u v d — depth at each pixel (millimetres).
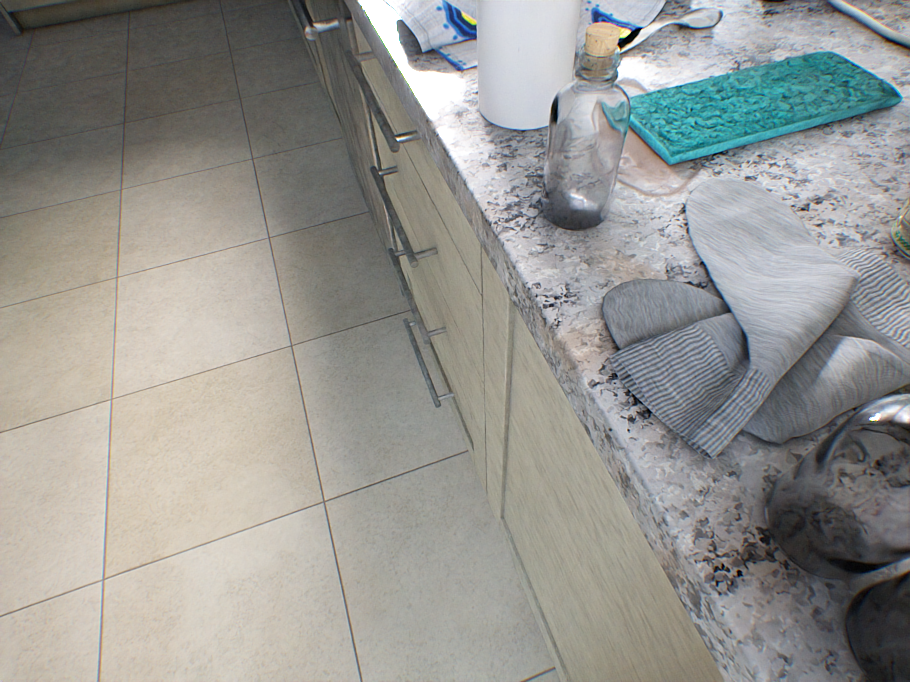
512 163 344
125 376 1355
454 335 801
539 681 931
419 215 771
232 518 1125
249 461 1202
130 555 1087
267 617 1009
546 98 349
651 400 231
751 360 224
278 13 2634
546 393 461
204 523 1121
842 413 229
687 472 216
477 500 1128
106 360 1388
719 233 294
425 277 908
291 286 1521
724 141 335
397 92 452
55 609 1031
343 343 1392
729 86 372
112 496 1165
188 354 1390
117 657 978
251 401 1296
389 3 496
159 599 1035
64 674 965
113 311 1490
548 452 515
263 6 2692
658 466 218
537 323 281
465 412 1000
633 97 370
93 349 1412
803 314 235
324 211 1714
